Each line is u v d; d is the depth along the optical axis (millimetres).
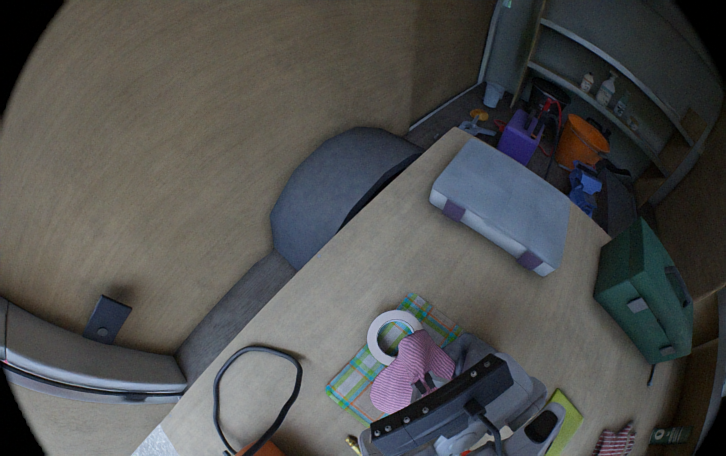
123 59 110
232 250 599
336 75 510
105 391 185
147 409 333
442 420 133
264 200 602
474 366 162
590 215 702
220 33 221
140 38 109
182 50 191
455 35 819
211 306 627
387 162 602
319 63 443
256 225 619
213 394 305
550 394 288
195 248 479
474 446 264
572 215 484
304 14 306
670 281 188
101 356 227
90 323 203
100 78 92
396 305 402
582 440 207
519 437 106
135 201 280
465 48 977
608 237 445
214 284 600
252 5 216
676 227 492
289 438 284
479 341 327
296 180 620
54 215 106
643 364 241
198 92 278
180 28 155
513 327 366
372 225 482
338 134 676
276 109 451
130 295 340
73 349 141
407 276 427
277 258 716
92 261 219
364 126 750
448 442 146
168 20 126
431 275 426
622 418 189
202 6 151
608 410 222
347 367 348
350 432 294
